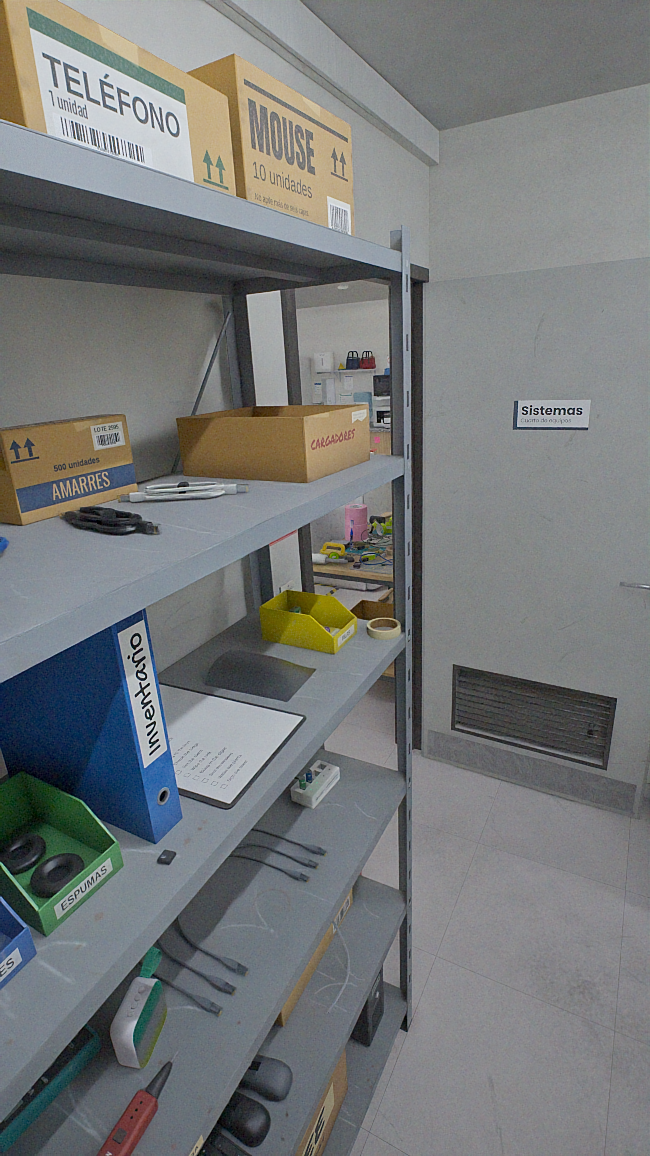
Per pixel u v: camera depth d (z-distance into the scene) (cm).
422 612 251.7
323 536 481.5
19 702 74.8
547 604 222.6
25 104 45.2
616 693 220.2
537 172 190.7
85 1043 81.5
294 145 77.8
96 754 70.0
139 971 94.7
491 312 198.9
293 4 119.9
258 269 90.8
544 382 197.8
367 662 110.0
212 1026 86.0
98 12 85.5
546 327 192.0
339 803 128.7
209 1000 88.7
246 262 87.4
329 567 300.3
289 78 128.4
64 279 83.1
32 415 84.7
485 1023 165.0
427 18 131.4
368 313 792.7
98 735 68.4
